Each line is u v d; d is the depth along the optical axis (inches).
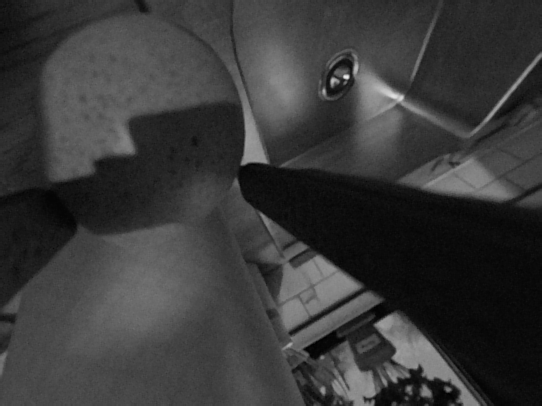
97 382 2.48
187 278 3.58
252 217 10.82
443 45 14.88
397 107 19.35
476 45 13.40
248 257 14.67
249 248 13.59
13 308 8.00
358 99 17.04
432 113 17.64
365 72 15.28
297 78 13.23
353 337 18.38
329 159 18.24
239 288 4.19
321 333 16.31
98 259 3.45
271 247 15.19
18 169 4.70
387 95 18.25
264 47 11.04
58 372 2.57
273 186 2.42
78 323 2.87
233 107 2.27
